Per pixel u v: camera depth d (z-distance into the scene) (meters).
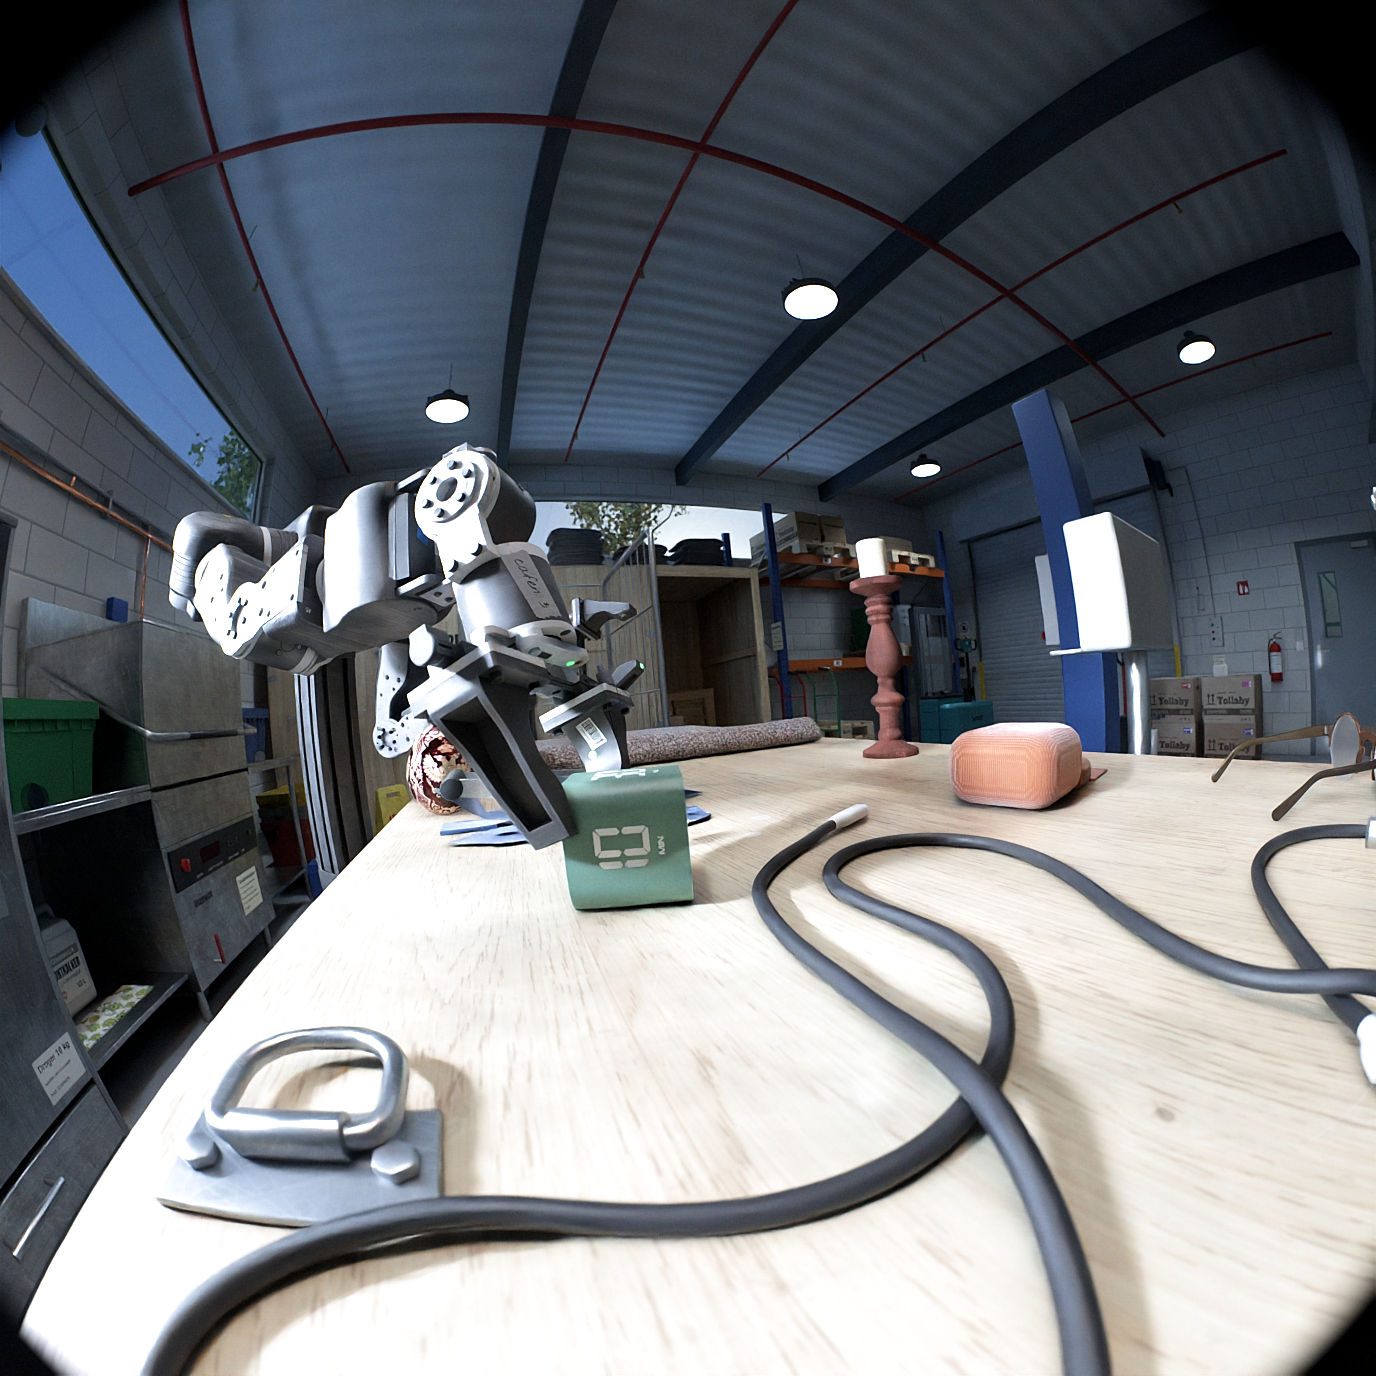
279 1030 0.111
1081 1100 0.067
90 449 0.982
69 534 0.978
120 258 0.641
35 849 0.780
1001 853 0.228
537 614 0.239
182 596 0.347
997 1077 0.080
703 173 1.719
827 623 6.724
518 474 5.250
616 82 1.054
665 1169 0.077
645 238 2.239
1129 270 1.691
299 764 3.213
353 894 0.244
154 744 1.083
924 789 0.406
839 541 5.453
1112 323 2.314
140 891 1.001
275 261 1.544
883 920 0.180
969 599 6.915
